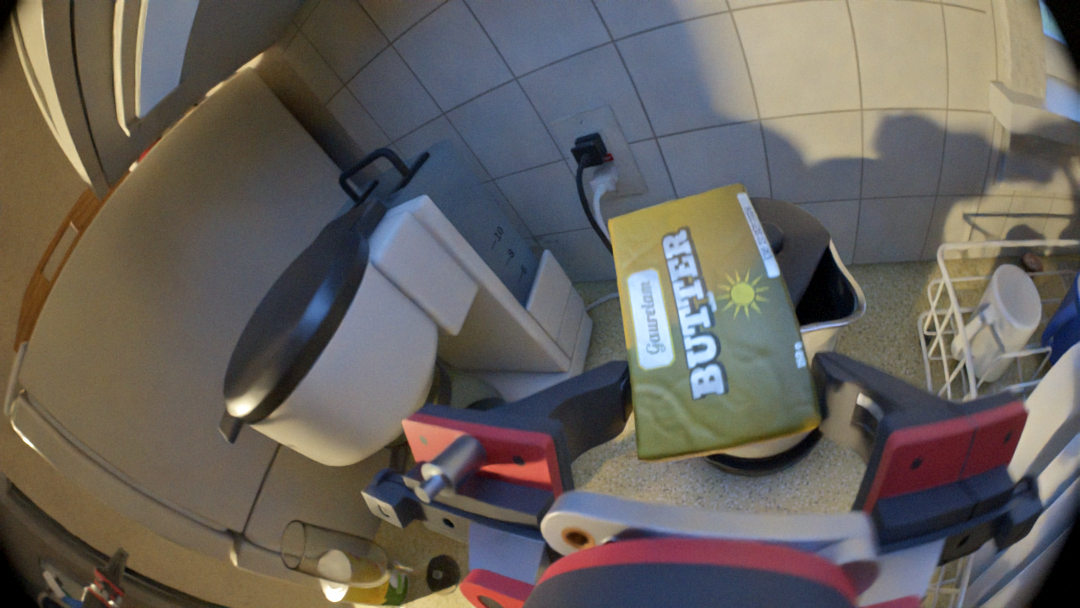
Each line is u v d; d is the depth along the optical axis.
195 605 0.992
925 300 0.260
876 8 0.134
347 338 0.213
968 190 0.182
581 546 0.050
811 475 0.255
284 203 0.424
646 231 0.144
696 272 0.126
